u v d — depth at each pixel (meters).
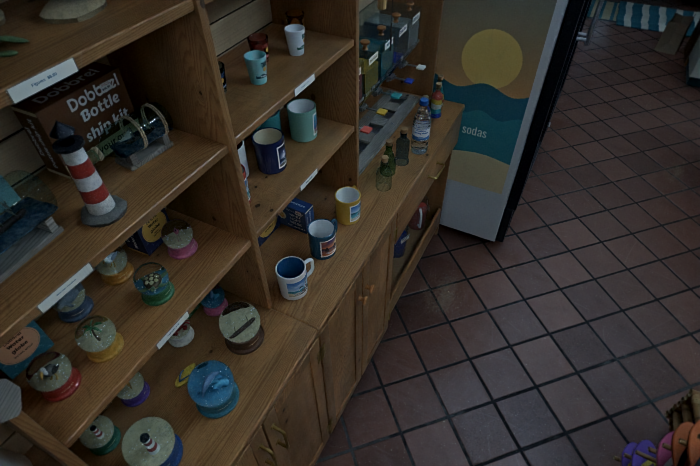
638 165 2.974
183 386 1.098
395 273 2.242
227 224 1.060
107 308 0.929
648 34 4.393
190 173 0.812
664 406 1.865
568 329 2.124
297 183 1.199
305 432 1.426
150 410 1.058
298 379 1.209
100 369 0.835
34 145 0.781
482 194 2.280
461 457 1.739
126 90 0.846
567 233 2.555
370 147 1.737
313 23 1.225
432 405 1.881
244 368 1.129
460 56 1.882
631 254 2.440
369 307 1.646
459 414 1.855
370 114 1.900
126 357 0.851
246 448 1.030
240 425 1.032
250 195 1.168
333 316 1.286
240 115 0.944
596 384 1.935
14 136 0.764
